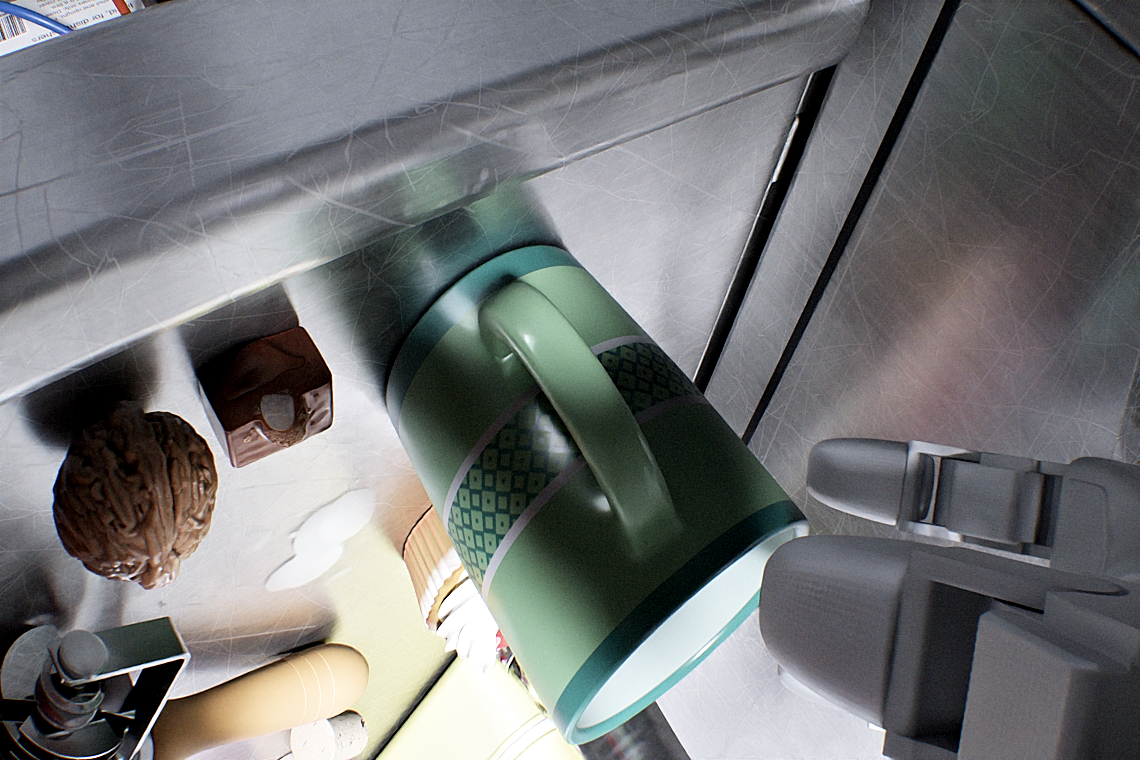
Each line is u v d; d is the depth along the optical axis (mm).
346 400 285
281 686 349
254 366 236
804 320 385
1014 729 97
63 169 175
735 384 438
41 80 188
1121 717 87
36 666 249
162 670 281
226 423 227
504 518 252
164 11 207
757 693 513
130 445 206
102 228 169
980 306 311
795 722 491
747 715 530
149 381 226
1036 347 298
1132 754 87
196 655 330
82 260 166
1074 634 97
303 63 204
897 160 320
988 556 126
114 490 203
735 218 368
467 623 352
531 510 248
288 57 205
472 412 263
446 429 268
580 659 236
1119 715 87
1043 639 96
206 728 319
